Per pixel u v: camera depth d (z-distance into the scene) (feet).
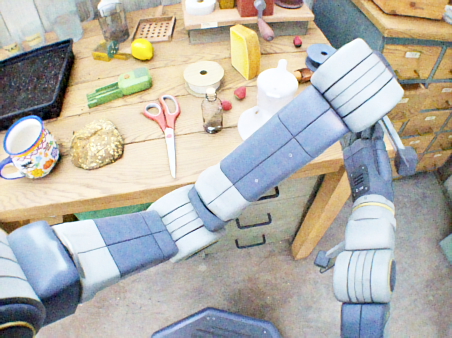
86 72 2.460
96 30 2.843
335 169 2.351
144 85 2.245
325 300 3.835
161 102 2.189
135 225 1.184
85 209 2.169
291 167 0.990
